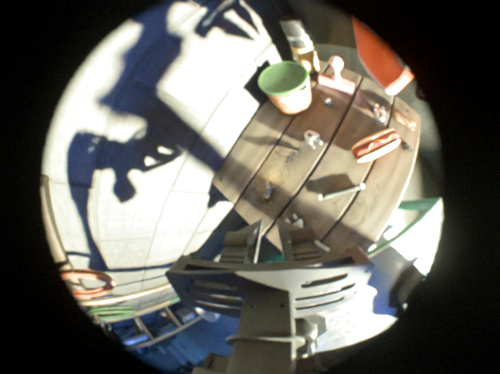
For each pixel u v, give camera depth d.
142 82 0.148
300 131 0.311
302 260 0.081
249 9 0.125
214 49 0.182
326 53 0.255
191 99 0.236
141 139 0.212
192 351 1.375
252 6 0.118
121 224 0.266
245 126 0.397
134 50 0.092
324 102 0.280
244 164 0.381
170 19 0.082
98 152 0.154
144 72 0.135
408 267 0.155
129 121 0.173
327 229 0.258
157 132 0.230
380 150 0.185
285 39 0.240
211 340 1.157
